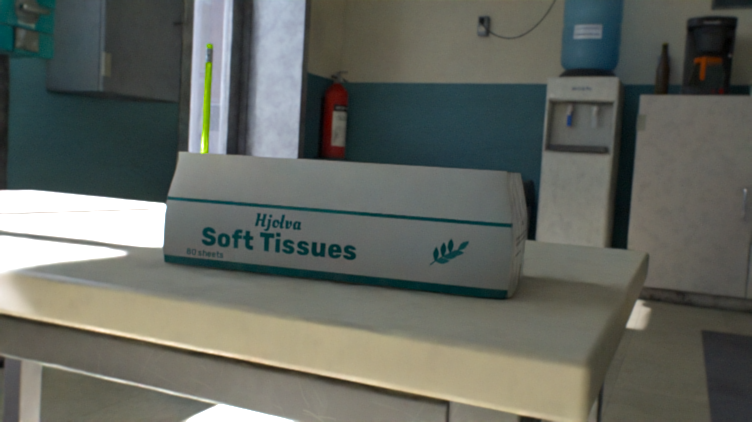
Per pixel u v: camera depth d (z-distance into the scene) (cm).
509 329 33.3
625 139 352.7
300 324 33.7
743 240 293.2
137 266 45.0
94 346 43.8
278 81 377.0
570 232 319.2
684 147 300.9
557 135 330.8
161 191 280.7
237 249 45.1
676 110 301.7
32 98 222.9
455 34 386.2
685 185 301.3
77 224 67.2
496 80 377.9
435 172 41.7
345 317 33.7
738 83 331.9
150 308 37.3
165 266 45.6
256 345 34.7
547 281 49.1
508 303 39.9
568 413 28.7
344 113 390.3
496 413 33.2
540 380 29.1
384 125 405.1
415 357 31.4
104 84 218.2
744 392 177.7
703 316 281.2
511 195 41.3
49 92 228.5
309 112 384.1
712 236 297.8
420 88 395.4
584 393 28.5
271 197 44.4
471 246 41.0
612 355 38.2
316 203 43.6
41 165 227.9
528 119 371.7
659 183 305.3
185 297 36.6
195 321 36.2
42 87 225.9
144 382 42.3
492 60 378.4
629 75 350.9
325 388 37.4
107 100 251.1
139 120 266.4
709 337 240.1
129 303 37.9
